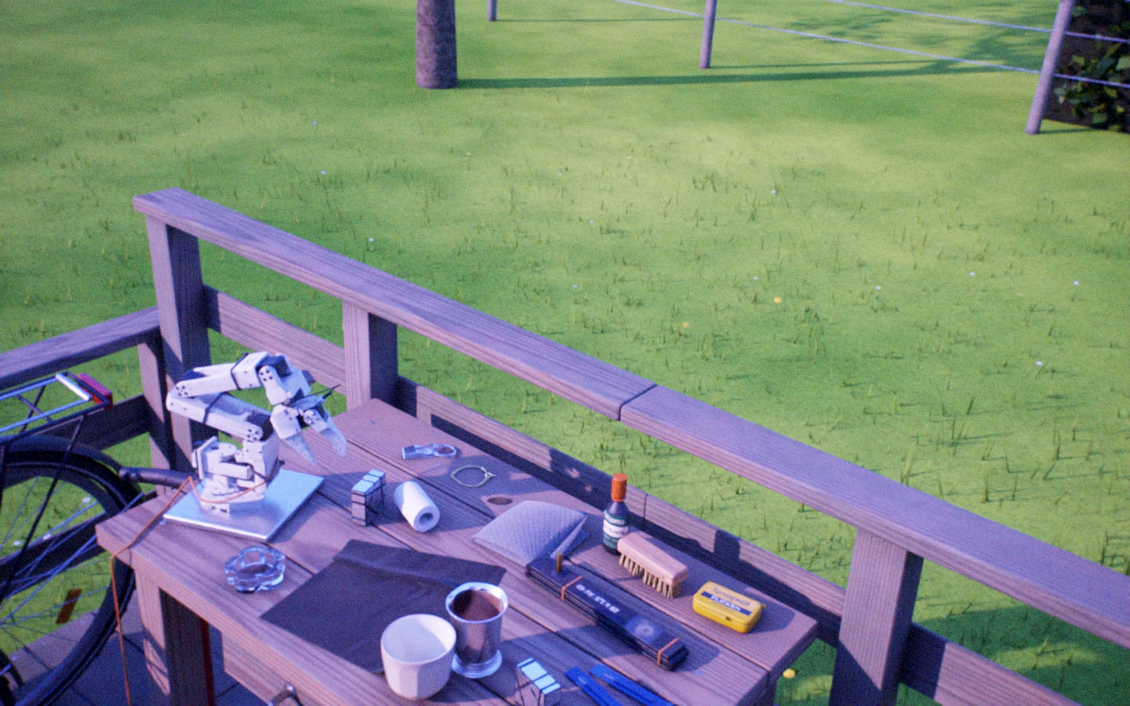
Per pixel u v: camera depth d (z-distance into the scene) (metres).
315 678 1.441
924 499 1.501
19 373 2.318
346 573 1.623
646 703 1.422
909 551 1.474
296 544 1.681
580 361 1.805
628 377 1.764
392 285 2.037
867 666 1.569
